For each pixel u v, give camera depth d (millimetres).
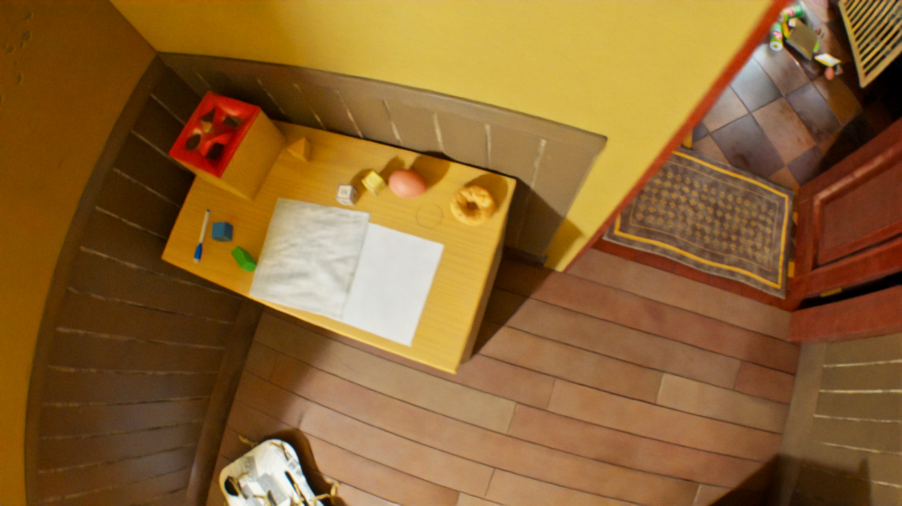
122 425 902
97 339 788
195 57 736
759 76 1716
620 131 611
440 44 550
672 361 1434
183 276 1074
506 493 1356
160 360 1038
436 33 529
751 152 1618
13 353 536
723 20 348
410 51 584
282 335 1534
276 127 858
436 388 1461
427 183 870
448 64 590
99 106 655
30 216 551
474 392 1451
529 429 1409
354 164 891
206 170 750
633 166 693
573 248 1236
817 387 1224
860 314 1019
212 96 796
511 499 1350
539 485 1357
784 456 1261
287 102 844
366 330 803
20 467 519
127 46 667
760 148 1621
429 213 854
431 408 1444
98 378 802
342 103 785
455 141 803
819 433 1121
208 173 750
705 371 1415
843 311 1114
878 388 898
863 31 1679
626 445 1372
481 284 814
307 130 921
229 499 1331
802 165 1592
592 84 531
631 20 402
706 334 1448
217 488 1393
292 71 710
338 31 577
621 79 500
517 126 671
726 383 1398
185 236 876
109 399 847
